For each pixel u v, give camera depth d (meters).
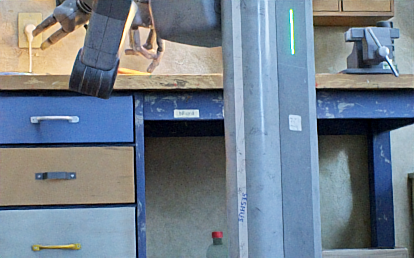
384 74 3.096
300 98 2.344
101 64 2.437
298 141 2.324
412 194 3.682
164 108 3.017
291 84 2.320
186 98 3.031
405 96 3.147
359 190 3.671
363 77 3.083
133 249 2.937
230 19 2.293
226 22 2.300
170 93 3.024
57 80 2.928
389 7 3.562
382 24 3.508
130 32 3.045
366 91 3.127
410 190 3.704
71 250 2.907
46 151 2.922
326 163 3.660
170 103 3.021
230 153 2.273
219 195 3.584
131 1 2.361
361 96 3.123
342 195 3.659
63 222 2.911
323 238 3.632
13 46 3.512
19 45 3.509
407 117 3.143
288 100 2.305
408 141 3.720
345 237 3.646
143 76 2.971
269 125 2.247
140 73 3.069
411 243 3.685
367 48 3.014
